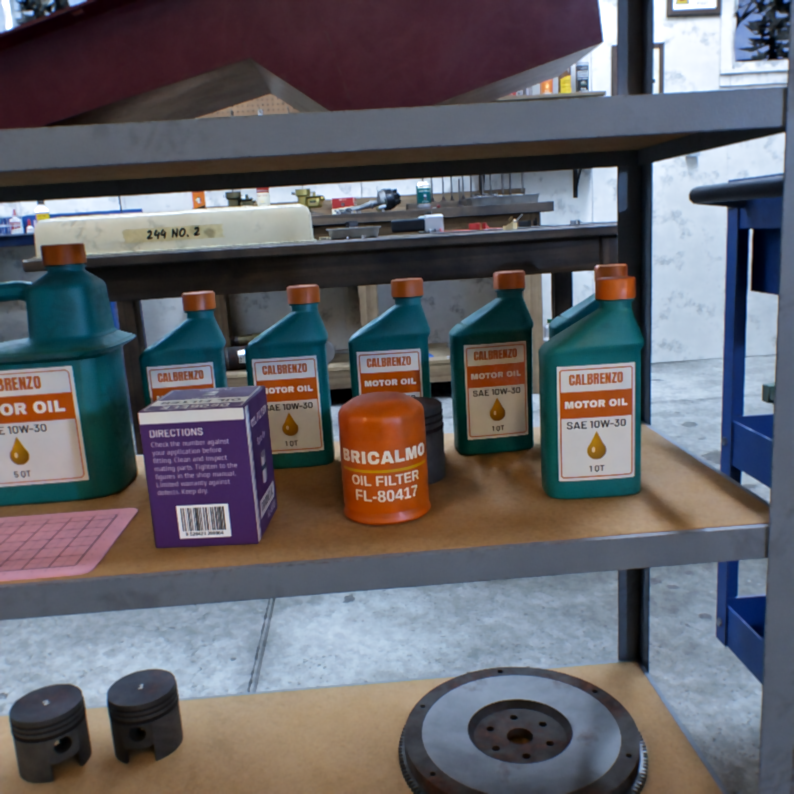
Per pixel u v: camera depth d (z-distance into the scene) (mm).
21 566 769
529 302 3731
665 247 4285
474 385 1032
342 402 3906
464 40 798
